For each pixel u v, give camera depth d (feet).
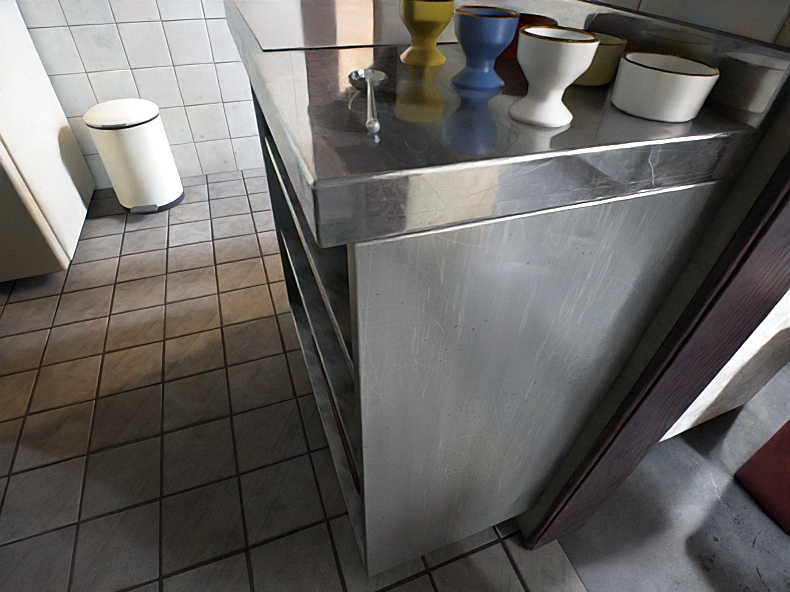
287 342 3.888
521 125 0.890
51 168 4.409
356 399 1.143
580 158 0.826
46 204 4.129
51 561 2.478
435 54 1.237
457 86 1.085
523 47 0.827
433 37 1.210
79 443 3.057
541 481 2.168
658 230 1.086
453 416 1.333
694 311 1.246
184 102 5.571
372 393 1.086
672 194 1.009
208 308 4.178
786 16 0.905
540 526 2.408
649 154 0.890
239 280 4.513
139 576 2.452
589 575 2.559
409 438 1.320
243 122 6.008
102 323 3.965
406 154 0.752
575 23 1.396
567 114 0.902
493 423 1.478
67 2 4.501
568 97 1.062
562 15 1.440
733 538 2.738
